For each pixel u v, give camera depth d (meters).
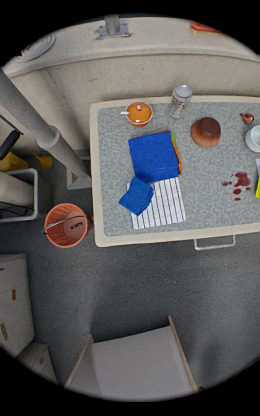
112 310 1.151
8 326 0.845
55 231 1.108
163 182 0.617
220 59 0.592
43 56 0.515
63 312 1.150
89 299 1.161
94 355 0.898
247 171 0.621
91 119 0.652
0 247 1.206
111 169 0.626
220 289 1.161
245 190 0.613
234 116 0.649
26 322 1.018
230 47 0.515
